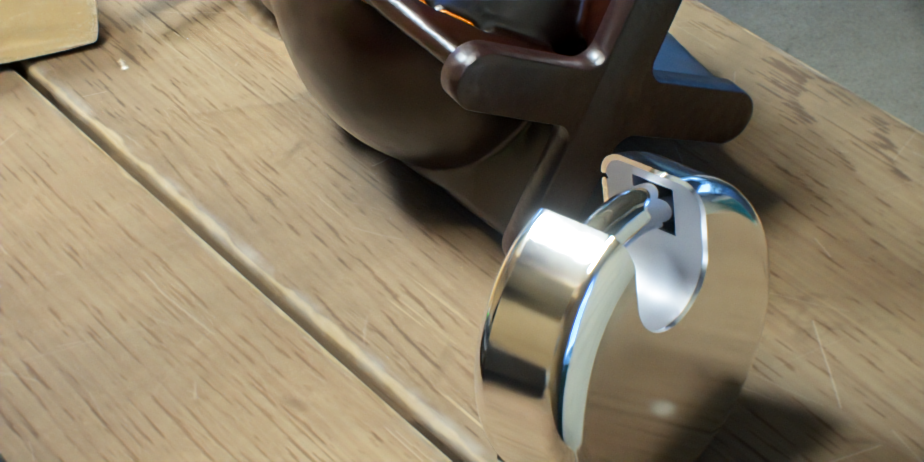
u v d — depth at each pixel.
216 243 0.606
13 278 0.597
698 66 0.588
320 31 0.567
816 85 0.628
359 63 0.563
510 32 0.552
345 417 0.539
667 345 0.481
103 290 0.589
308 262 0.588
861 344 0.538
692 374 0.492
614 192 0.493
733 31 0.655
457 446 0.528
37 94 0.671
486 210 0.577
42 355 0.570
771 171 0.598
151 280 0.590
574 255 0.465
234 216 0.608
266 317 0.573
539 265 0.468
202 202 0.615
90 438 0.542
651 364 0.479
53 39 0.680
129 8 0.703
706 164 0.604
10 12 0.673
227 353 0.563
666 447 0.494
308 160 0.625
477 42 0.527
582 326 0.460
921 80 2.251
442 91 0.560
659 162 0.485
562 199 0.558
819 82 0.629
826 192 0.588
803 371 0.532
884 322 0.543
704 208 0.476
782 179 0.595
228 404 0.547
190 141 0.639
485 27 0.551
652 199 0.479
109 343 0.571
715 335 0.494
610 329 0.464
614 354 0.468
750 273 0.497
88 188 0.627
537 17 0.553
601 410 0.471
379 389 0.552
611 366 0.468
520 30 0.553
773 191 0.591
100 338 0.573
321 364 0.556
